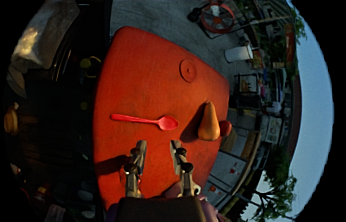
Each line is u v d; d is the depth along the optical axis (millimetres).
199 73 273
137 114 197
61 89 414
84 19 116
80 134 530
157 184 246
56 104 381
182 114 257
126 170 74
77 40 262
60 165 400
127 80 177
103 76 153
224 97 363
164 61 211
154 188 243
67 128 450
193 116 278
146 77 196
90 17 135
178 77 236
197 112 285
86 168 553
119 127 181
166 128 229
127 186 59
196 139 300
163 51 206
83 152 544
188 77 252
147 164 222
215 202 3698
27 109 215
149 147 220
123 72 171
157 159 235
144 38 178
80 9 83
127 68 173
